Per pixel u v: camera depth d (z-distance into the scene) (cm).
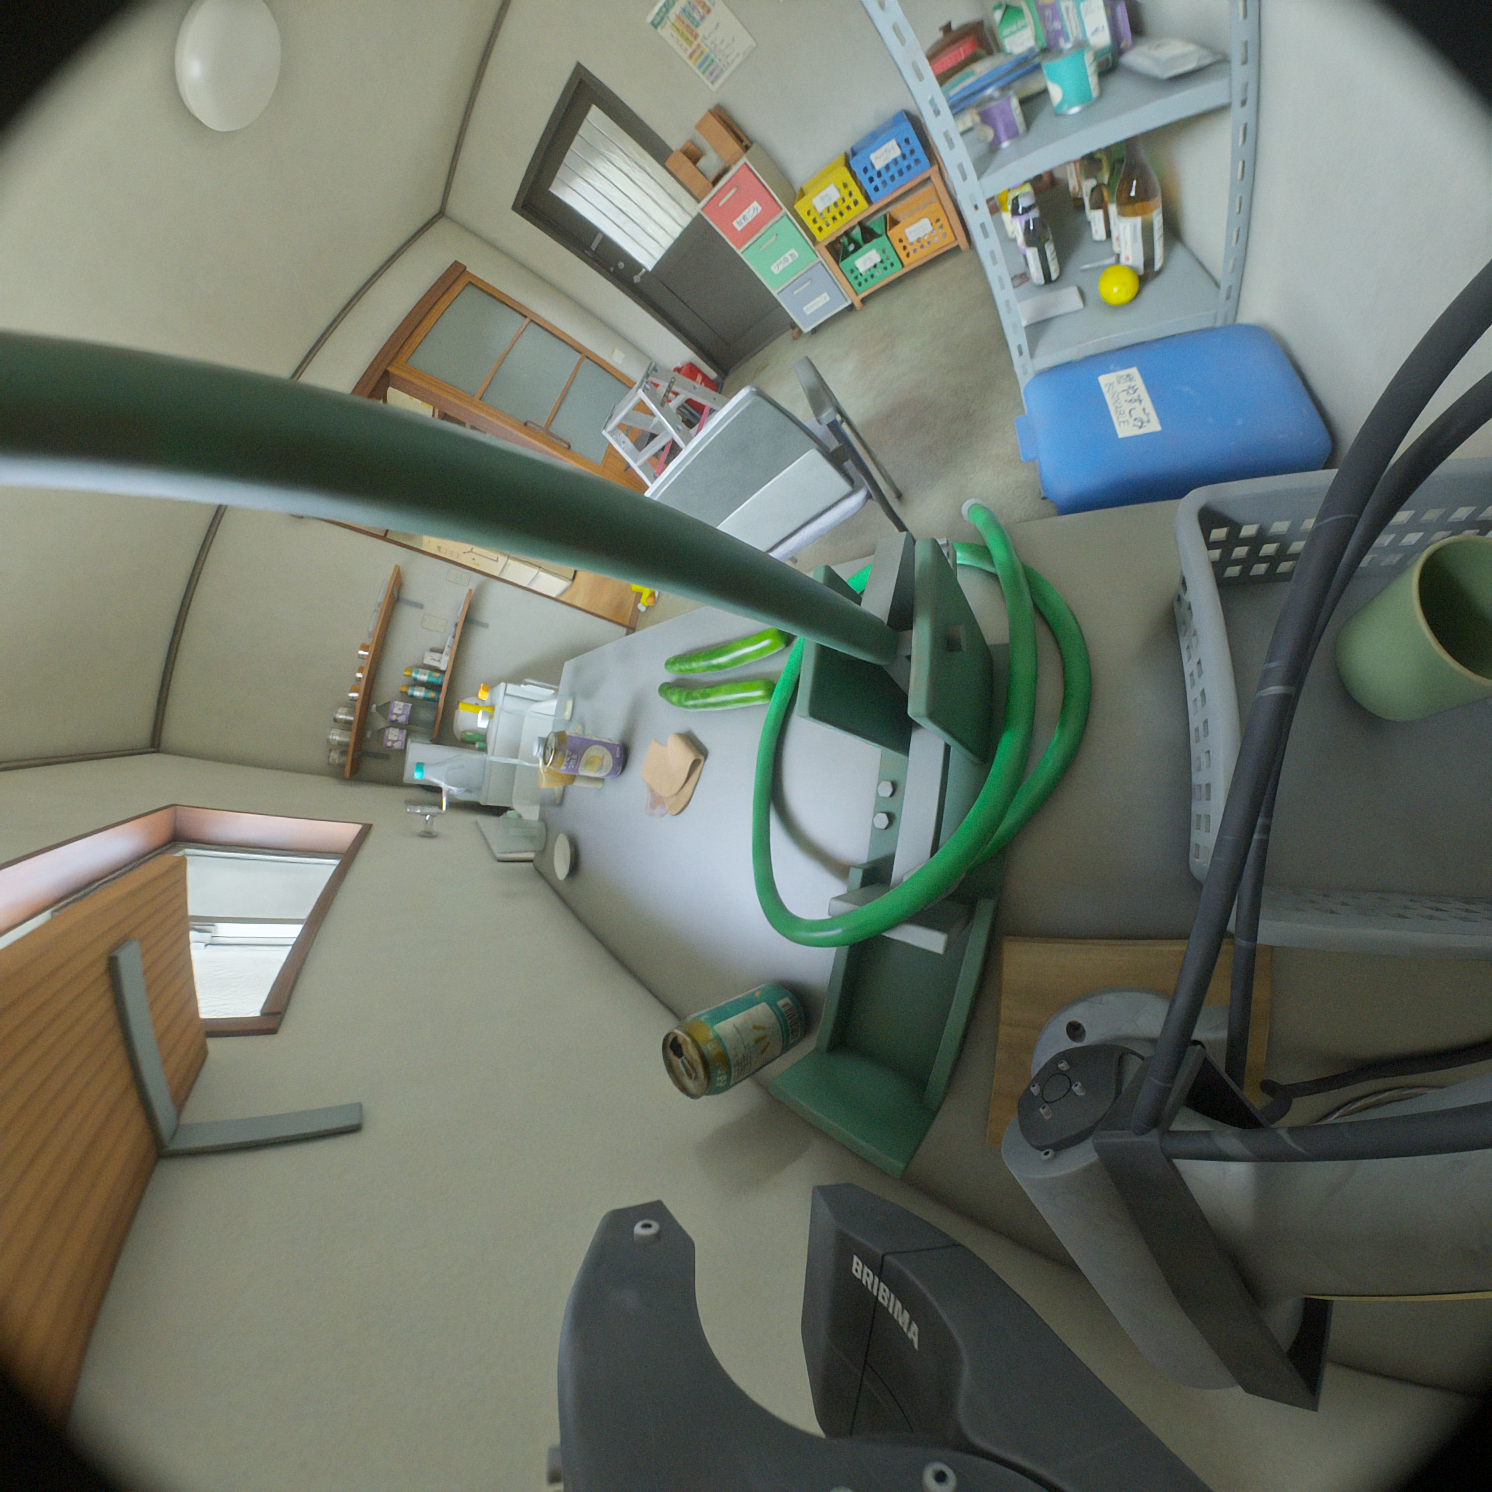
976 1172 17.5
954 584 15.4
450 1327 6.6
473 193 87.7
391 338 102.8
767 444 57.9
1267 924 7.7
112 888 7.4
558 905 69.2
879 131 68.3
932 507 110.2
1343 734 9.2
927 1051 21.9
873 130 68.3
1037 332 48.0
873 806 29.6
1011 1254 13.3
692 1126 25.6
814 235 117.5
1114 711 18.6
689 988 41.0
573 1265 12.1
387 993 30.0
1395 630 5.4
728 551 8.3
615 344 199.7
